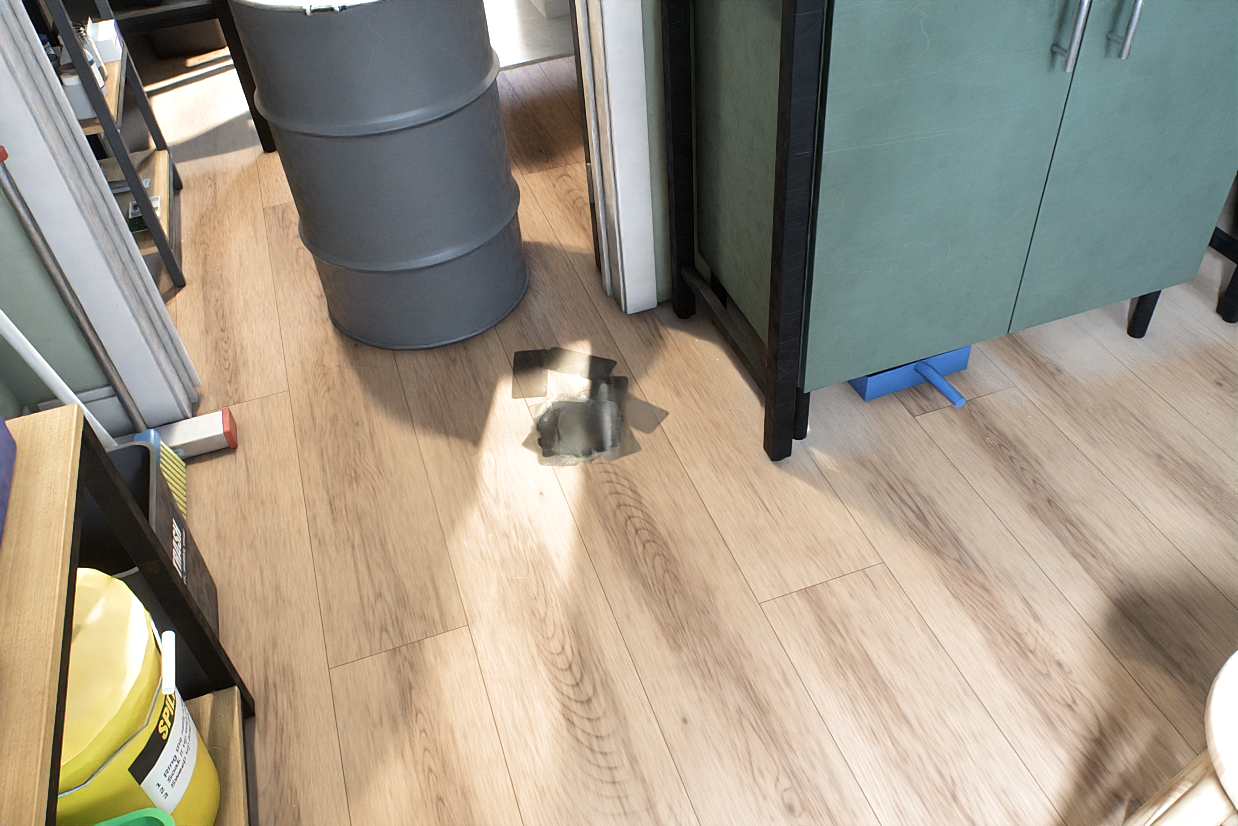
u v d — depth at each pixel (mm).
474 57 1843
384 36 1691
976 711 1433
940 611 1562
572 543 1712
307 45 1688
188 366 2022
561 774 1405
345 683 1537
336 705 1510
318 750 1457
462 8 1771
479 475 1847
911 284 1629
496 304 2160
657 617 1589
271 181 2720
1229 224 2275
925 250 1590
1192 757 1362
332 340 2178
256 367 2127
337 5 1619
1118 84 1501
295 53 1705
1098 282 1782
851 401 1927
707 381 1997
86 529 1558
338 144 1812
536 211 2515
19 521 976
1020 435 1830
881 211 1507
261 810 1395
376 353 2135
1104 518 1676
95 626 1115
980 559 1630
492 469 1856
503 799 1383
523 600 1631
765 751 1410
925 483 1760
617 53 1782
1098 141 1562
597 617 1596
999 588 1586
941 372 1952
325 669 1559
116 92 2210
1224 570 1583
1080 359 1972
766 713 1453
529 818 1361
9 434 1035
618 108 1851
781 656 1521
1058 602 1560
